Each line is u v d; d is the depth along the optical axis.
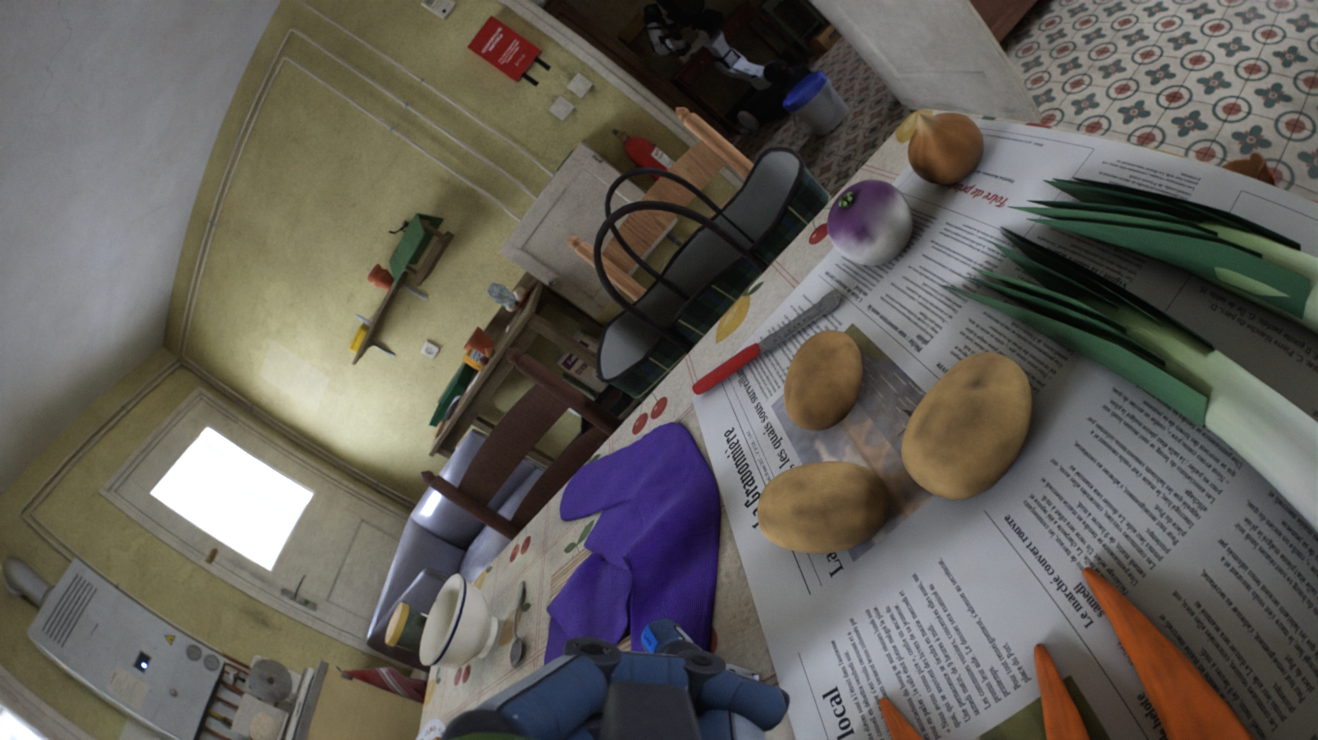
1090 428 0.185
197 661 1.106
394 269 1.855
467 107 1.781
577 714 0.104
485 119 1.817
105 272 1.246
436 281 2.123
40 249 0.797
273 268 1.956
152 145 1.188
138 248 1.423
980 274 0.294
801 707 0.225
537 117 1.845
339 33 1.523
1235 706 0.071
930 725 0.168
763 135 3.471
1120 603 0.129
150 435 1.667
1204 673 0.089
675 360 0.693
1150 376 0.153
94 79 0.711
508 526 0.873
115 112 0.890
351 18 1.503
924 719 0.172
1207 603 0.103
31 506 0.918
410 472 2.629
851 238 0.364
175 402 1.907
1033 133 0.306
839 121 2.485
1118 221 0.196
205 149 1.566
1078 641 0.140
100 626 0.857
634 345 0.891
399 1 1.512
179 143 1.354
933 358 0.294
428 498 1.891
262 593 1.685
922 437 0.221
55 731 0.503
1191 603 0.108
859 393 0.333
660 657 0.134
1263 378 0.116
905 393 0.299
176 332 1.998
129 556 1.246
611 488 0.540
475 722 0.083
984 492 0.218
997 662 0.164
